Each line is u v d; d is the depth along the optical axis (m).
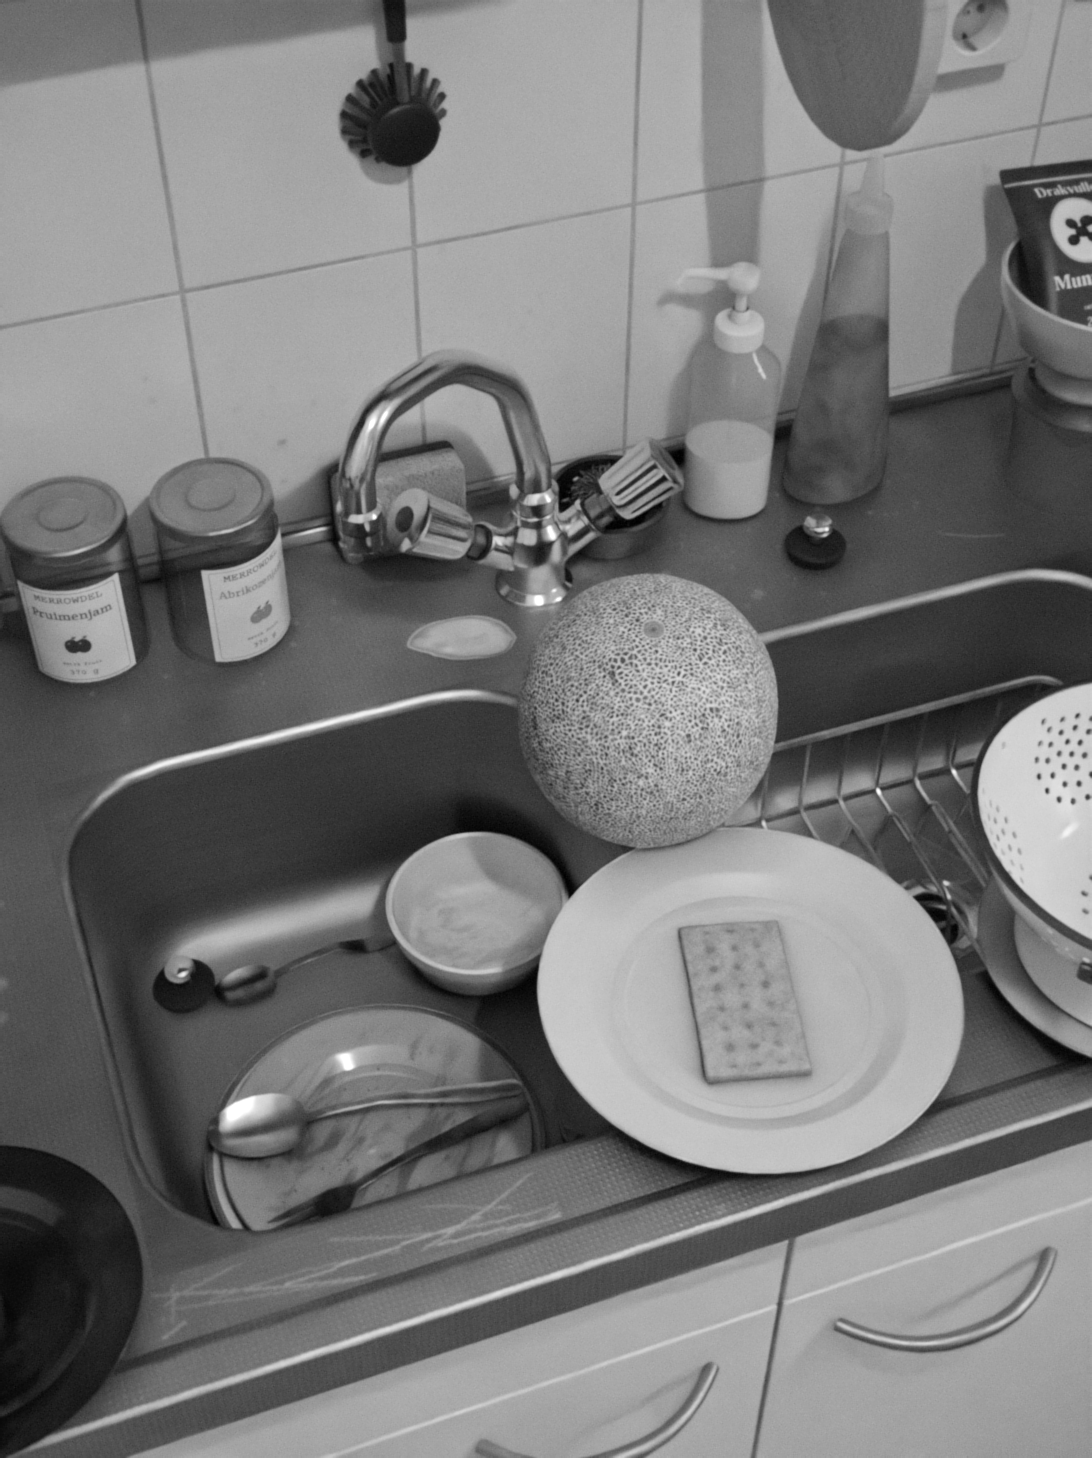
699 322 1.389
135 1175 1.046
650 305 1.364
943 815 1.331
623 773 1.093
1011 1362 1.387
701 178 1.306
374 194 1.231
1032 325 1.299
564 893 1.312
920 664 1.398
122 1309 0.975
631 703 1.081
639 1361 1.182
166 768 1.254
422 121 1.166
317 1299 0.996
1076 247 1.332
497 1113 1.226
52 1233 1.014
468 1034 1.268
